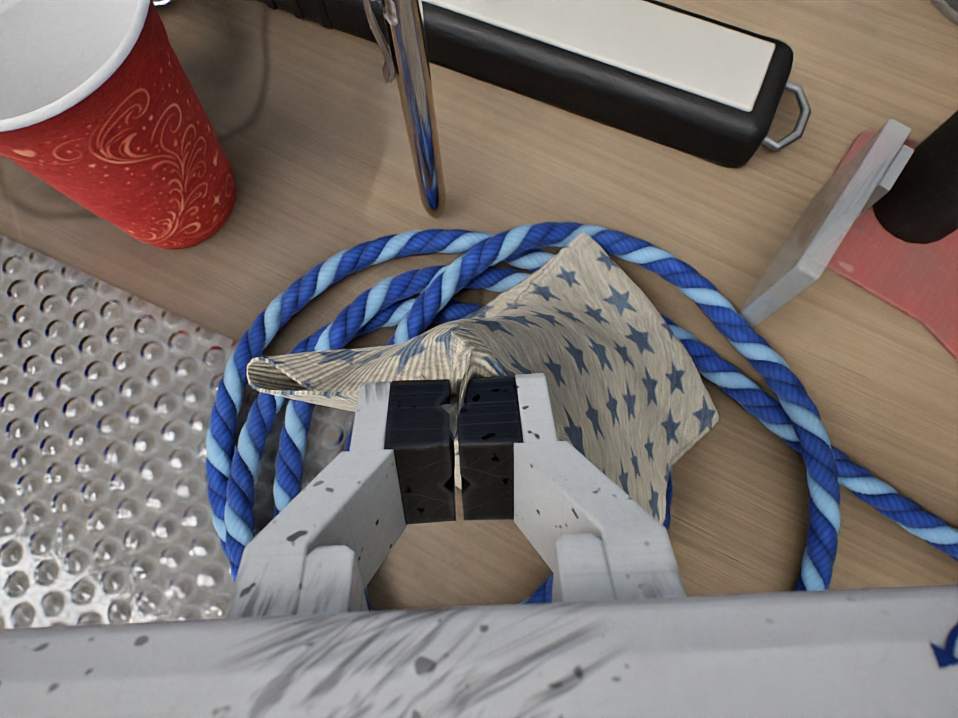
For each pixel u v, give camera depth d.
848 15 0.299
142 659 0.064
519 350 0.139
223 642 0.066
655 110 0.263
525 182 0.283
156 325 0.273
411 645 0.064
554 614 0.067
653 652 0.062
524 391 0.105
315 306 0.272
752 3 0.302
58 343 0.272
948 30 0.295
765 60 0.257
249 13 0.309
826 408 0.256
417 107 0.201
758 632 0.064
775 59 0.260
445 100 0.294
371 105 0.295
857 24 0.298
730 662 0.061
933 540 0.235
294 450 0.245
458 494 0.252
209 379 0.266
